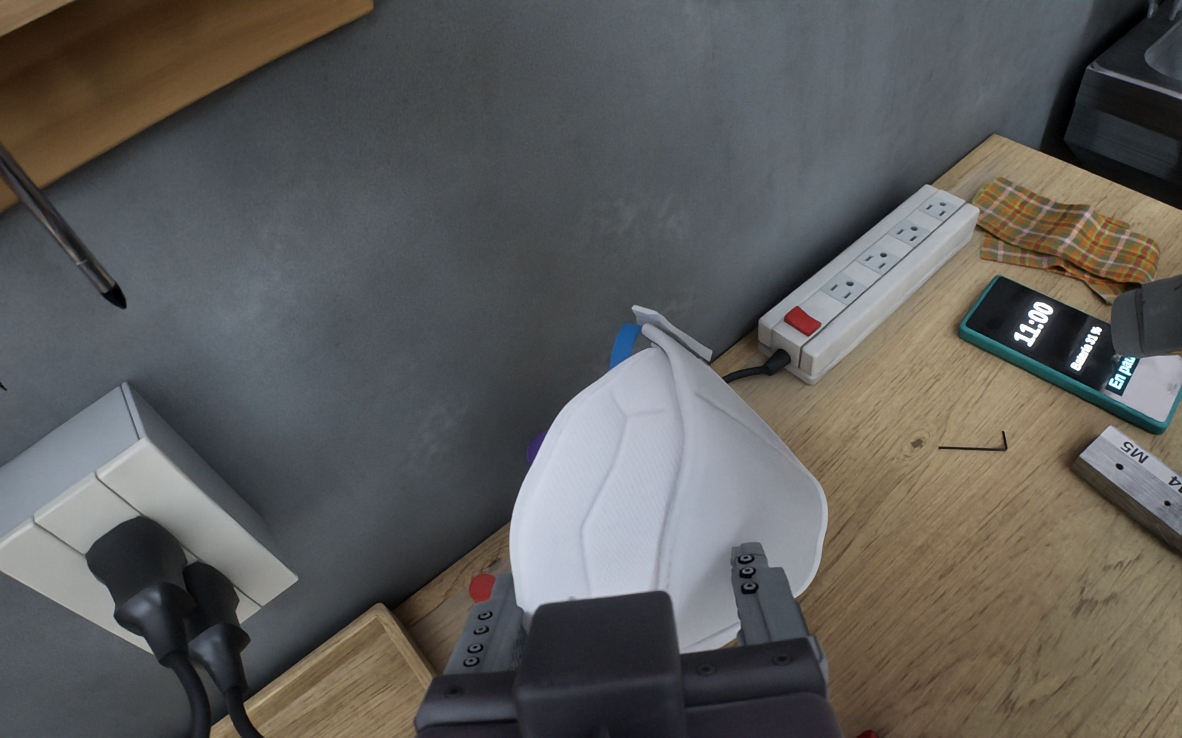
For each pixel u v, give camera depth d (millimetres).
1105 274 512
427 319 342
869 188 560
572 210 363
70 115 185
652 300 452
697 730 135
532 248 361
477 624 215
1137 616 362
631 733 126
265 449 320
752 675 151
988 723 345
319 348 310
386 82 260
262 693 399
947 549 413
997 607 384
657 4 319
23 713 304
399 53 256
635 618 145
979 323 504
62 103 182
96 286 191
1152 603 364
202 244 248
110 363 248
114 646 321
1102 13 710
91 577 241
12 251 205
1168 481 392
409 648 404
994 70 599
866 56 453
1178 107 639
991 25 547
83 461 231
